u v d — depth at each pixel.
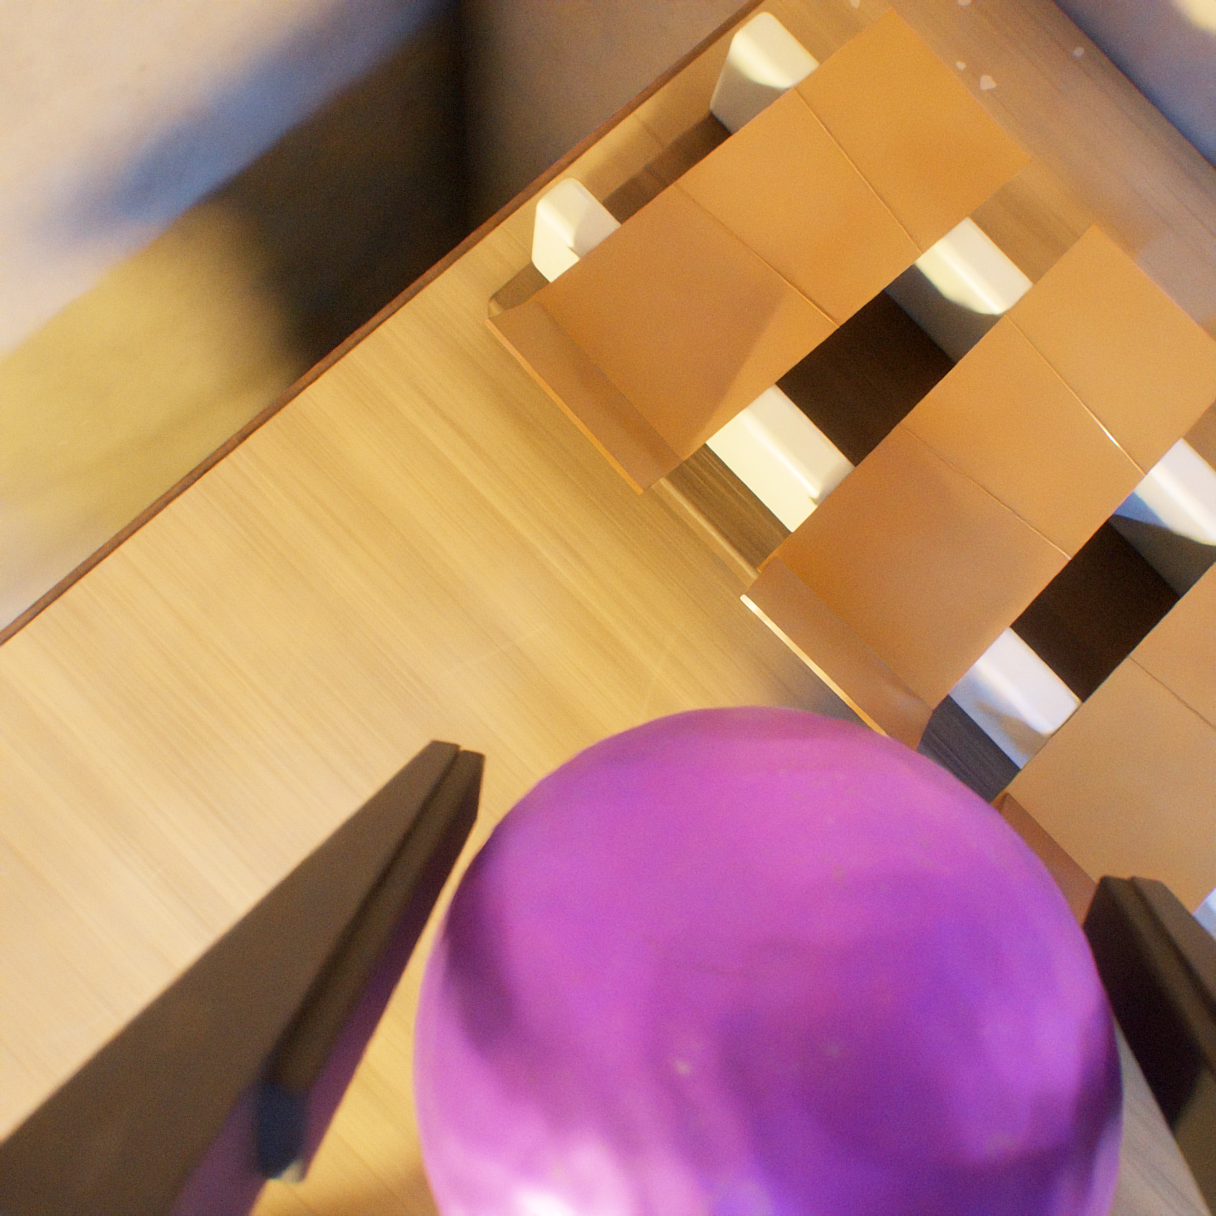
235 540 0.247
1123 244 0.282
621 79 0.489
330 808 0.243
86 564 0.244
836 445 0.254
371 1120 0.236
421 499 0.253
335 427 0.253
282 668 0.245
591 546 0.256
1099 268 0.233
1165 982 0.059
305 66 0.498
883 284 0.227
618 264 0.221
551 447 0.258
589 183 0.267
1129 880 0.070
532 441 0.258
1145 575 0.258
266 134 0.517
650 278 0.221
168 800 0.239
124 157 0.454
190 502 0.247
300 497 0.250
